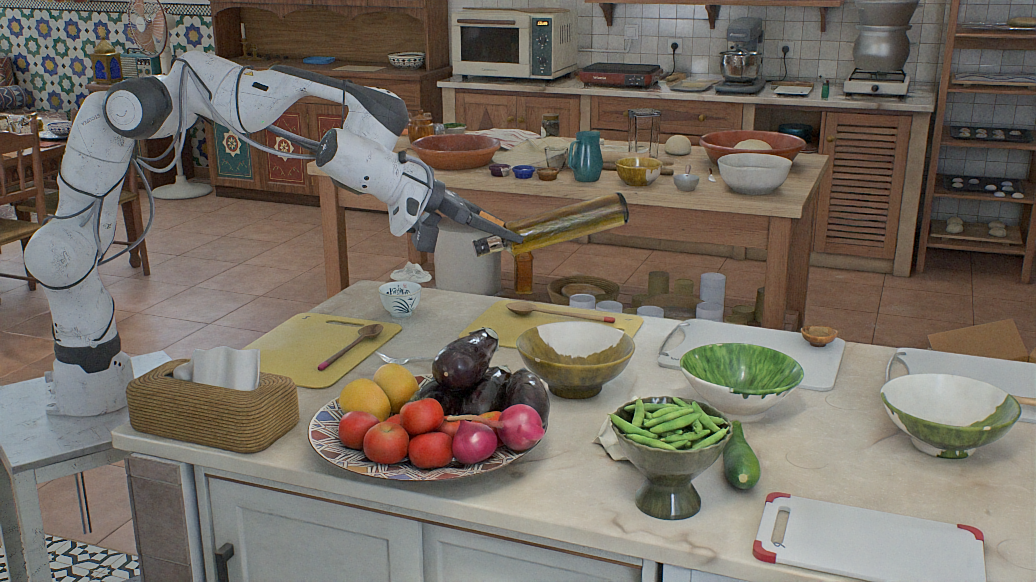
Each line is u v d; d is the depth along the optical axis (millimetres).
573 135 5801
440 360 1623
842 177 5345
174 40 7297
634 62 6157
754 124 5436
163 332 4724
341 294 2343
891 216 5313
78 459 1946
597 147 3773
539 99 5809
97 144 1906
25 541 1931
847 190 5357
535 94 5808
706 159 4152
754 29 5429
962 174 5694
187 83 1838
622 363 1773
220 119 1816
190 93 1842
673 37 6029
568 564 1517
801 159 4137
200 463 1665
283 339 2080
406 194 1749
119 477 3495
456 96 5988
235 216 6580
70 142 1920
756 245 3614
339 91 1818
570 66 6097
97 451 1962
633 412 1500
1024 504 1492
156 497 1705
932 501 1499
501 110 5921
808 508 1464
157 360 2325
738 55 5599
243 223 6426
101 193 1947
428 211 1808
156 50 6687
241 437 1632
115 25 7440
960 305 4989
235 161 6879
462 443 1504
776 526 1438
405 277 2263
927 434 1573
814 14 5715
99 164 1920
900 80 5235
